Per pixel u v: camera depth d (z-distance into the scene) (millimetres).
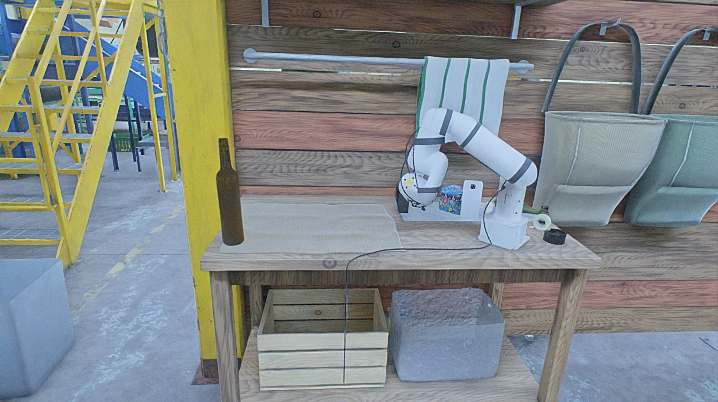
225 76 1483
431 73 1495
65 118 2753
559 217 1738
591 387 1911
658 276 1995
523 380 1570
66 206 2866
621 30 1606
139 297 2483
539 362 2063
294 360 1436
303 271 1218
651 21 1605
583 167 1542
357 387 1504
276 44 1519
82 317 2273
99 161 3171
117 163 5184
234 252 1171
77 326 2196
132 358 1979
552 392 1418
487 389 1519
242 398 1435
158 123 9043
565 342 1353
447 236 1346
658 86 1657
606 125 1473
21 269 1937
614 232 1895
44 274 1808
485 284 1927
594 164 1532
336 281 1237
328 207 1568
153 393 1778
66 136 3147
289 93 1578
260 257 1151
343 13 1504
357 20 1515
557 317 1352
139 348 2049
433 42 1562
